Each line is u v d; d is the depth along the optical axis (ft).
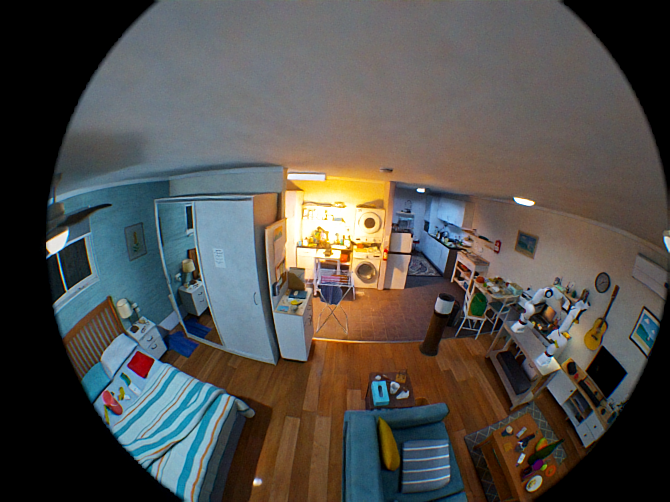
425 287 15.120
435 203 20.812
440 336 7.833
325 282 8.759
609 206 1.362
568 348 4.380
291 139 2.461
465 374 6.599
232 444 2.442
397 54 0.599
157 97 0.517
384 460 2.040
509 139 1.260
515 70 0.422
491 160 2.199
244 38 0.395
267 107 1.250
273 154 3.742
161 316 5.852
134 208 4.306
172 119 0.943
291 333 6.669
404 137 2.061
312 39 0.503
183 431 1.514
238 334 6.410
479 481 1.491
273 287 6.293
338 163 5.289
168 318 6.342
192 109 0.923
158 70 0.294
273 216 6.679
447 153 2.466
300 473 2.457
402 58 0.625
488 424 3.785
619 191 0.671
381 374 5.203
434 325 7.787
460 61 0.535
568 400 2.531
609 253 3.070
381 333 9.670
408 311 11.793
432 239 20.250
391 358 7.924
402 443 3.051
